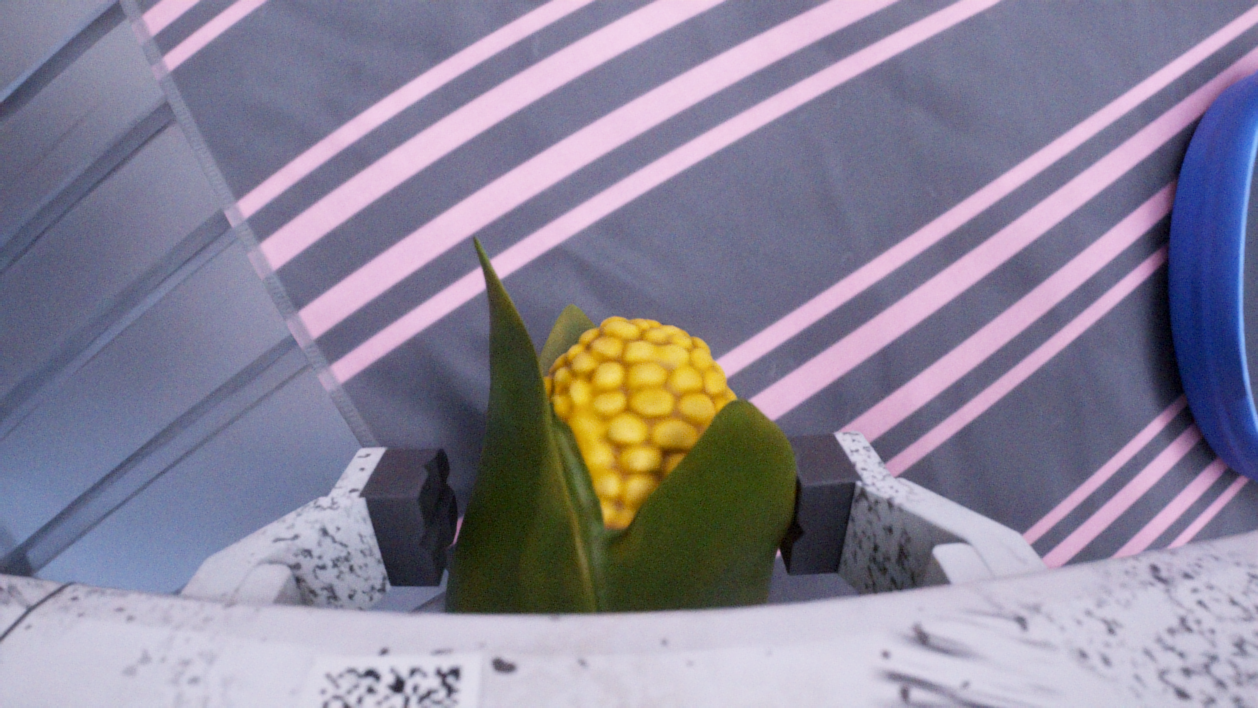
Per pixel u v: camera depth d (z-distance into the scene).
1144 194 0.171
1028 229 0.169
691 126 0.159
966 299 0.170
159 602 0.053
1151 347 0.177
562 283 0.161
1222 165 0.147
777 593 0.174
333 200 0.155
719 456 0.075
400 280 0.158
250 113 0.150
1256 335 0.175
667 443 0.086
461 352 0.161
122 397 0.156
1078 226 0.170
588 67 0.156
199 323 0.155
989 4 0.161
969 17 0.161
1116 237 0.172
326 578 0.081
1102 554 0.183
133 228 0.151
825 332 0.167
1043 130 0.166
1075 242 0.171
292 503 0.162
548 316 0.162
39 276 0.150
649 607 0.083
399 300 0.158
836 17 0.159
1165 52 0.167
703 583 0.084
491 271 0.085
